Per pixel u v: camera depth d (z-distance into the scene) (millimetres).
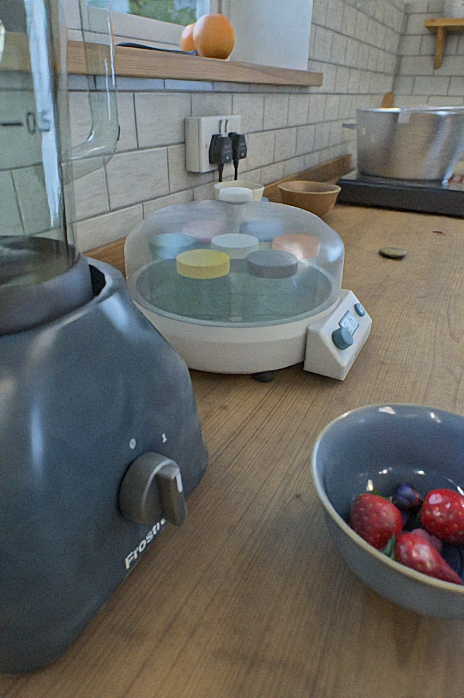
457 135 1082
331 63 1332
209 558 291
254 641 248
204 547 298
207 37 803
